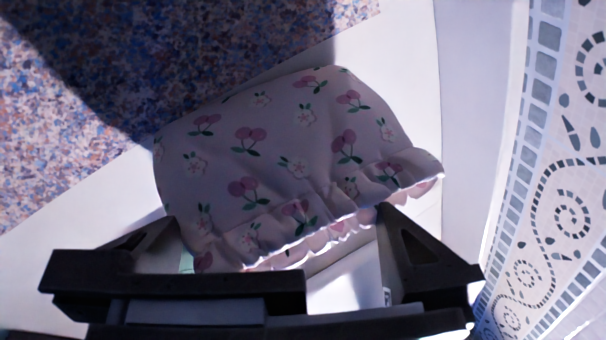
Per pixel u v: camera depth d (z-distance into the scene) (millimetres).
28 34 131
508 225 312
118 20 149
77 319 106
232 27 178
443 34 236
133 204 213
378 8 209
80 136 171
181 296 92
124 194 206
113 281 94
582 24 145
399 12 220
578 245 225
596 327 237
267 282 94
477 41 208
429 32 241
